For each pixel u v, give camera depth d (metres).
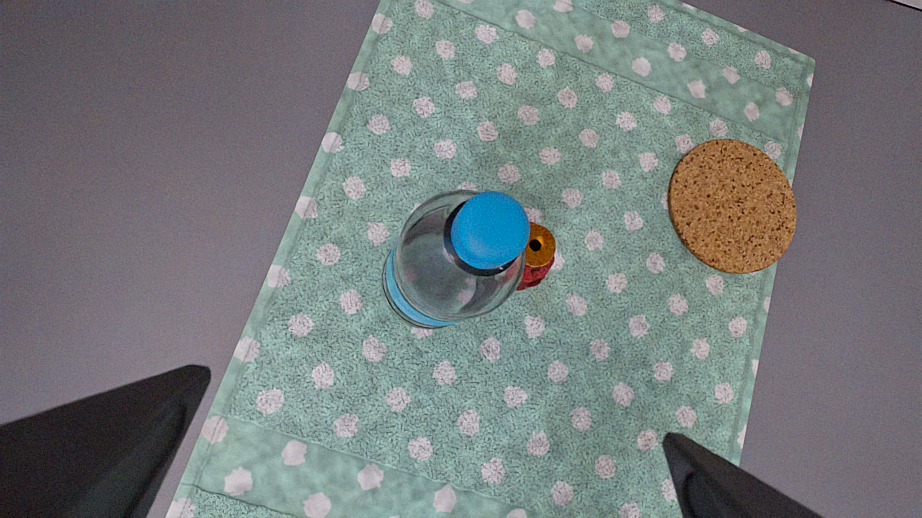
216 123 0.338
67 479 0.059
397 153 0.350
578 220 0.364
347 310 0.327
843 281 0.395
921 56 0.446
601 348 0.350
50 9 0.333
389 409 0.321
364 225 0.338
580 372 0.345
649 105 0.389
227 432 0.304
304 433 0.311
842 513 0.363
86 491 0.058
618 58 0.392
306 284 0.326
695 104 0.396
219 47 0.347
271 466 0.305
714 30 0.411
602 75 0.387
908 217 0.415
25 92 0.322
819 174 0.408
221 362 0.314
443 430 0.324
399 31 0.366
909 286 0.404
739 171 0.385
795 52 0.420
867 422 0.378
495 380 0.335
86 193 0.318
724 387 0.360
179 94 0.337
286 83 0.350
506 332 0.342
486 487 0.323
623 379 0.349
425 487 0.317
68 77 0.328
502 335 0.341
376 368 0.324
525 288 0.321
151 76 0.336
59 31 0.332
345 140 0.346
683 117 0.392
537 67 0.379
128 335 0.308
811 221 0.400
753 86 0.407
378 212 0.341
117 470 0.065
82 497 0.058
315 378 0.317
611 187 0.372
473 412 0.329
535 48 0.381
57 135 0.321
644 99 0.389
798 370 0.376
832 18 0.438
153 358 0.308
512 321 0.343
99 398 0.077
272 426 0.309
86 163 0.321
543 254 0.278
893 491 0.372
